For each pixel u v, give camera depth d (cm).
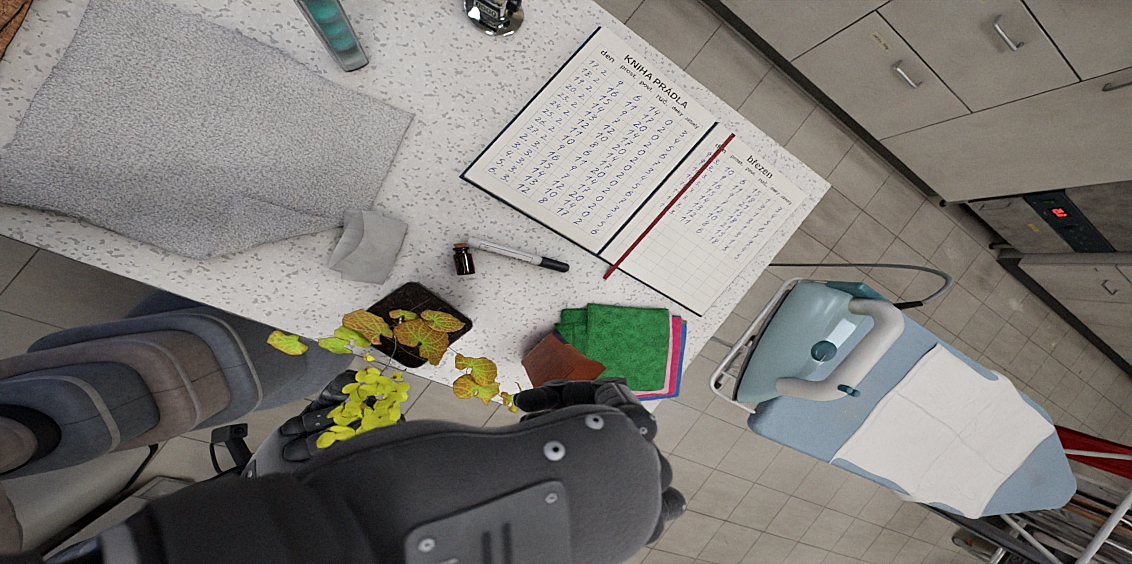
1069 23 91.7
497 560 8.2
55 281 101.7
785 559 200.3
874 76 127.0
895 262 181.7
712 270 52.7
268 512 6.1
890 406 65.9
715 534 183.4
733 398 58.1
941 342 66.5
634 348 48.1
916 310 191.7
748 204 52.2
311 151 38.2
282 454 24.3
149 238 35.9
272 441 25.1
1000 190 150.0
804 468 191.4
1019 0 91.7
